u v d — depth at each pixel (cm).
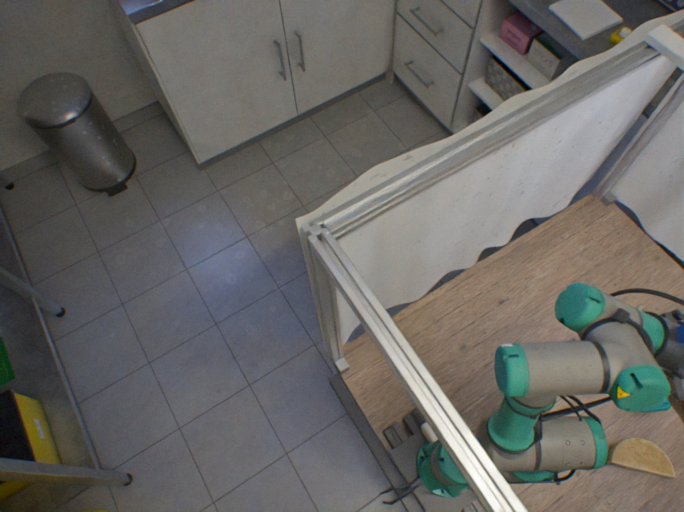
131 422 188.2
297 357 197.9
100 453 183.5
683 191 123.5
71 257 220.4
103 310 208.8
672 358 66.2
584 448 70.7
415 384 56.7
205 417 188.4
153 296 211.1
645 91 106.5
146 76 232.4
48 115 193.5
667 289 131.9
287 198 231.8
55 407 169.6
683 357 66.6
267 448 183.0
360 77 242.2
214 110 206.9
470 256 129.2
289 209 229.0
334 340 109.8
